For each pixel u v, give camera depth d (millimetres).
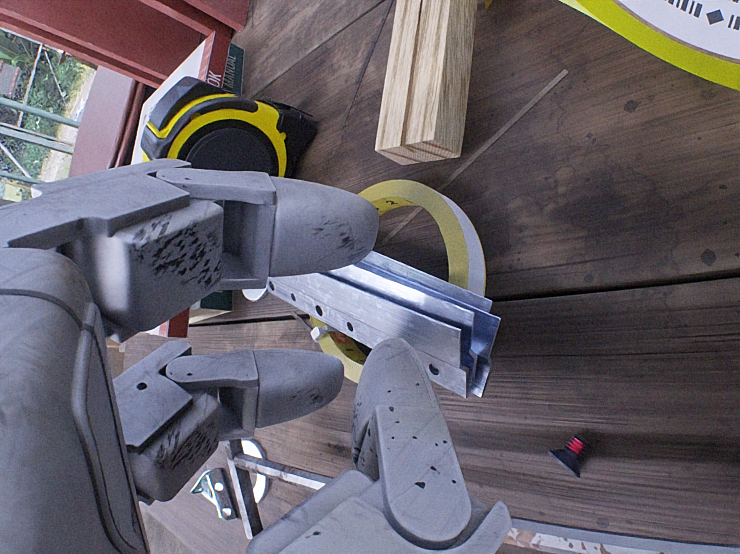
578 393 119
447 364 125
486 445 136
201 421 101
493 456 134
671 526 95
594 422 114
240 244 104
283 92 266
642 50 118
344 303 154
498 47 156
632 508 103
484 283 144
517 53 150
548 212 134
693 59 100
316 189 102
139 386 102
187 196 78
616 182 120
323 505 61
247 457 178
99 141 633
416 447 71
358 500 60
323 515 60
